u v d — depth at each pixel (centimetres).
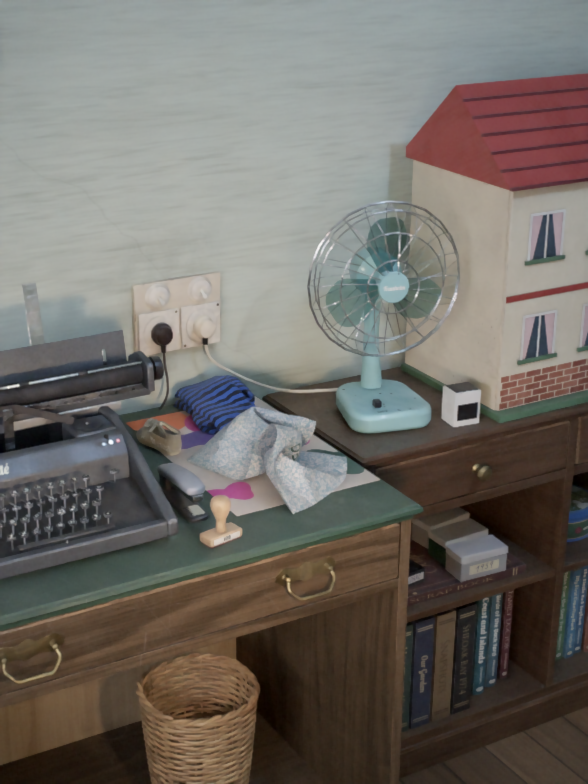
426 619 268.6
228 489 225.9
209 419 247.2
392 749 238.8
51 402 217.5
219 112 249.1
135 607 200.0
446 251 264.6
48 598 192.7
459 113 249.8
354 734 249.6
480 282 257.0
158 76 240.6
